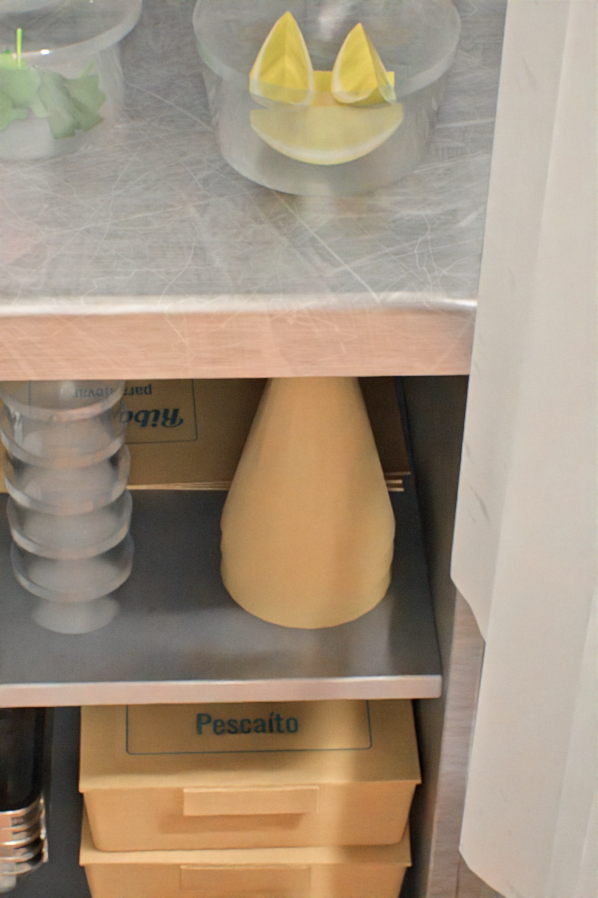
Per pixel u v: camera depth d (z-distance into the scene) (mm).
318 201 998
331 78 1025
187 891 1298
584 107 595
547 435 667
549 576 696
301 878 1282
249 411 1300
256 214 989
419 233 982
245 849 1283
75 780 1400
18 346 952
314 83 1023
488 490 856
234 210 991
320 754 1252
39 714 1314
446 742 1168
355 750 1255
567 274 628
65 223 981
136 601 1192
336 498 1139
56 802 1386
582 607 690
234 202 996
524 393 672
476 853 802
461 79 1075
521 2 736
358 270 961
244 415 1298
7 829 1268
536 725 738
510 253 785
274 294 949
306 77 1015
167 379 1320
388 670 1161
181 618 1184
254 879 1282
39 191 998
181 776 1238
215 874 1278
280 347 960
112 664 1158
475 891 1254
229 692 1157
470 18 1116
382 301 950
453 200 1001
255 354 961
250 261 964
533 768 751
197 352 959
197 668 1158
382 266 964
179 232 978
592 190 605
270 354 962
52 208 989
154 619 1183
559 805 748
